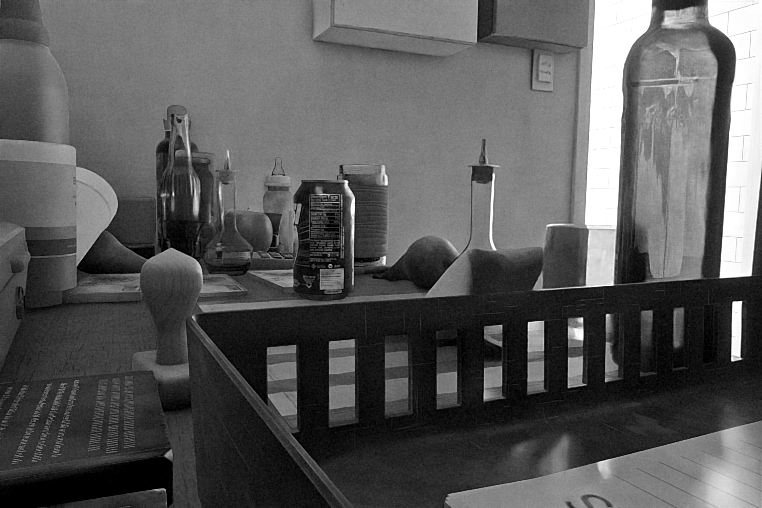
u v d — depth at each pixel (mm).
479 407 262
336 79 1444
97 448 197
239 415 133
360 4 1296
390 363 384
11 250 384
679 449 235
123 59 1253
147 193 1295
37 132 743
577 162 1748
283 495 104
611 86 2989
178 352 317
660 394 312
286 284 677
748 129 2353
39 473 180
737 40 2386
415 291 682
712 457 228
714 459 227
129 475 190
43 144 532
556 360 281
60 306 564
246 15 1346
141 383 272
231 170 782
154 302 308
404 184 1542
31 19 758
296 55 1400
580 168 1755
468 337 258
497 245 1676
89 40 1225
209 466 177
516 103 1660
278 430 107
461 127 1596
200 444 191
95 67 1234
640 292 303
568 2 1591
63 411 233
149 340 438
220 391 152
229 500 152
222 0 1323
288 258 877
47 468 182
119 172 1269
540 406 277
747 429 257
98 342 430
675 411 295
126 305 574
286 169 1414
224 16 1327
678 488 203
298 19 1394
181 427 276
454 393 327
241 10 1341
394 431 244
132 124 1271
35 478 179
